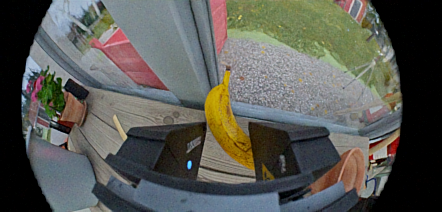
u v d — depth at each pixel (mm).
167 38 102
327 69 1117
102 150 220
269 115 424
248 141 113
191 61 134
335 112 869
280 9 1793
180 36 98
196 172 84
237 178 172
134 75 1070
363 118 672
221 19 1083
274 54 1304
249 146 110
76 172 115
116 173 191
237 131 117
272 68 1215
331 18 1558
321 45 1283
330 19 1536
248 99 1100
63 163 82
